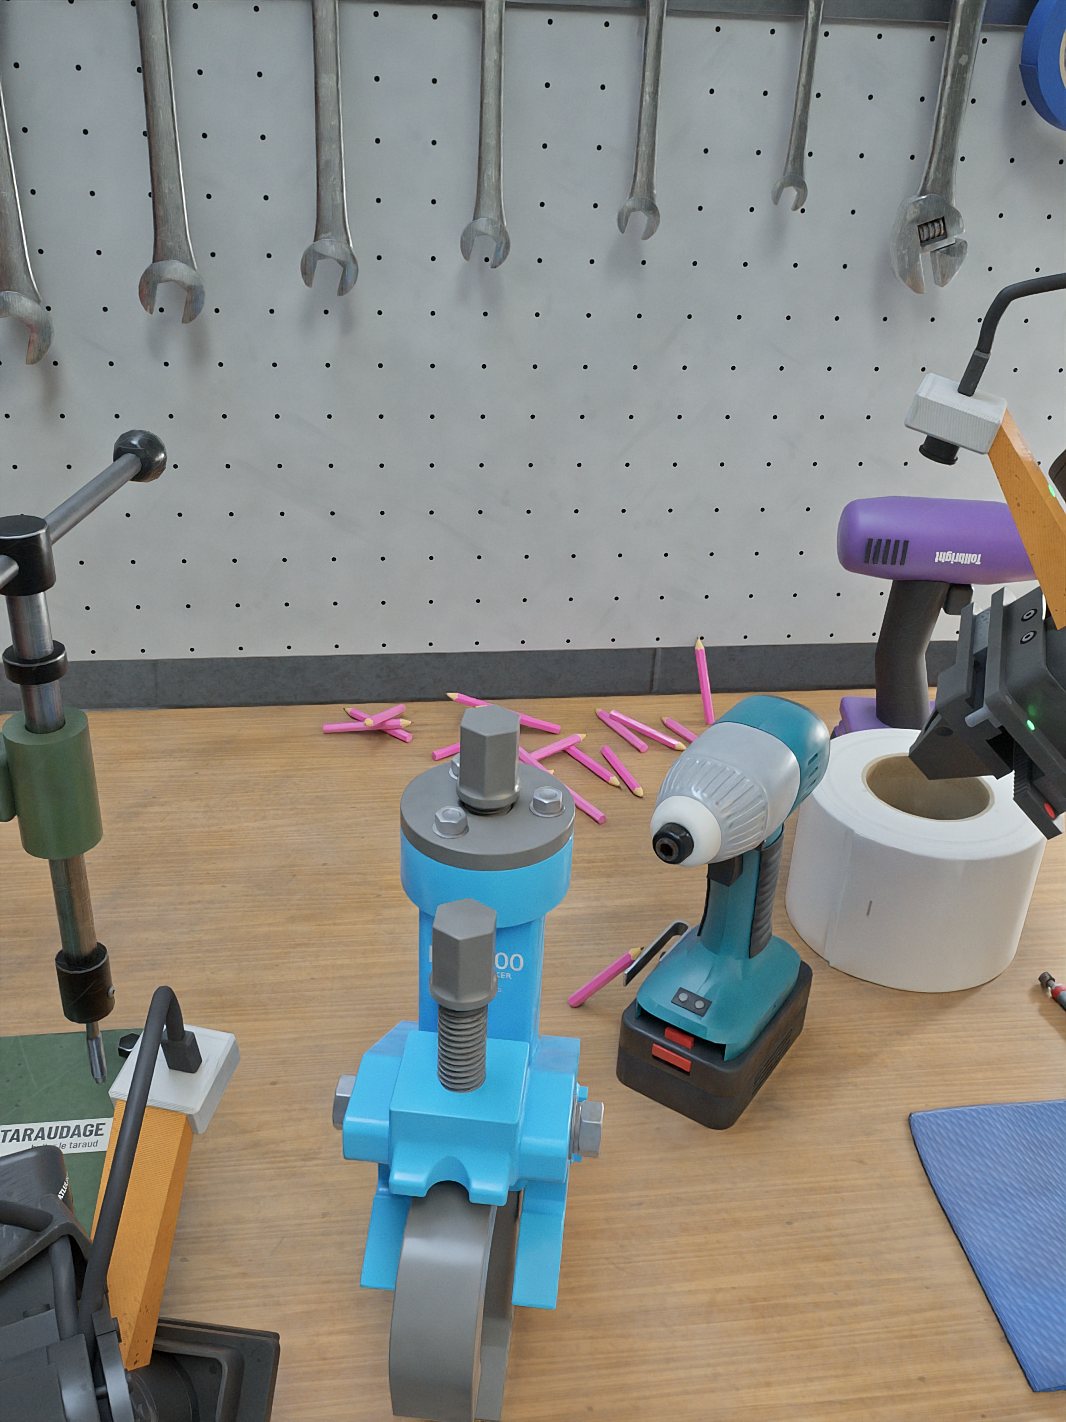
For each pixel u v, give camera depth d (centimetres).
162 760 103.9
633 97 90.4
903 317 100.5
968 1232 67.3
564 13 87.3
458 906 44.8
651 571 107.9
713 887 72.6
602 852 95.7
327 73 83.9
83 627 103.5
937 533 89.3
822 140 93.4
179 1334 50.9
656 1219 67.6
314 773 103.3
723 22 88.9
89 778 59.2
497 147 87.4
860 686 141.6
